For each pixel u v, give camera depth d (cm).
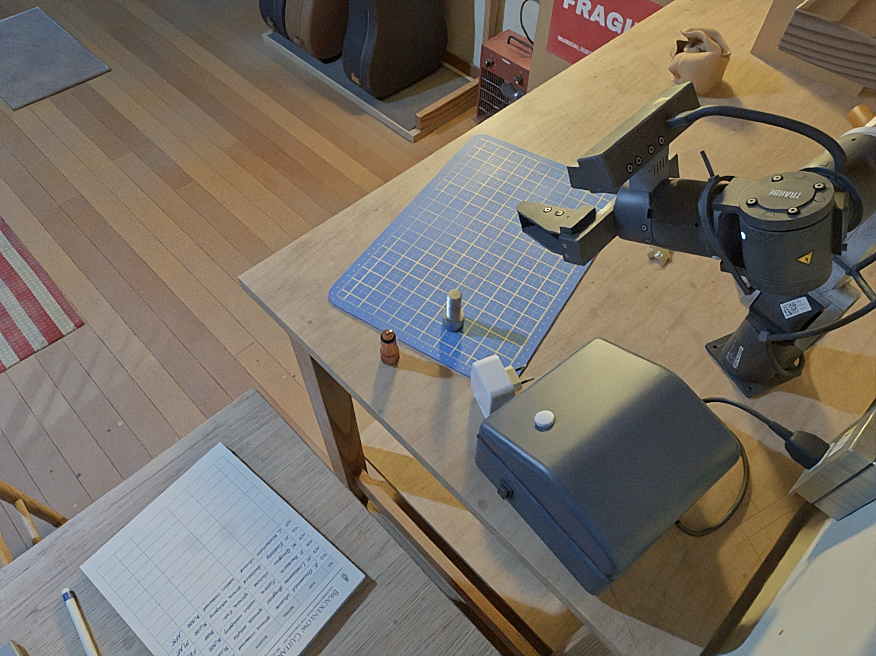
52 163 230.9
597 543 55.8
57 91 255.2
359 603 75.1
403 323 85.6
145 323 189.0
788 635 49.8
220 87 260.0
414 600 75.3
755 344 75.7
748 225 43.2
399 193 101.2
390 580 76.6
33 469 161.5
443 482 73.9
